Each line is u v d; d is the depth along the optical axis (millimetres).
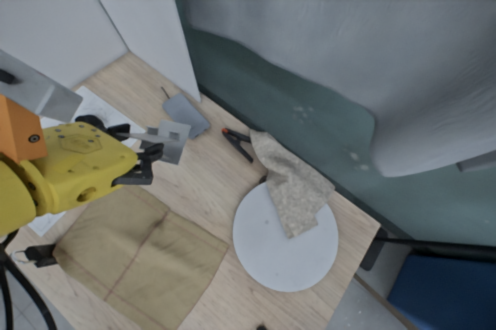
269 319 415
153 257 431
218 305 418
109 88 564
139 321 401
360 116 699
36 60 461
